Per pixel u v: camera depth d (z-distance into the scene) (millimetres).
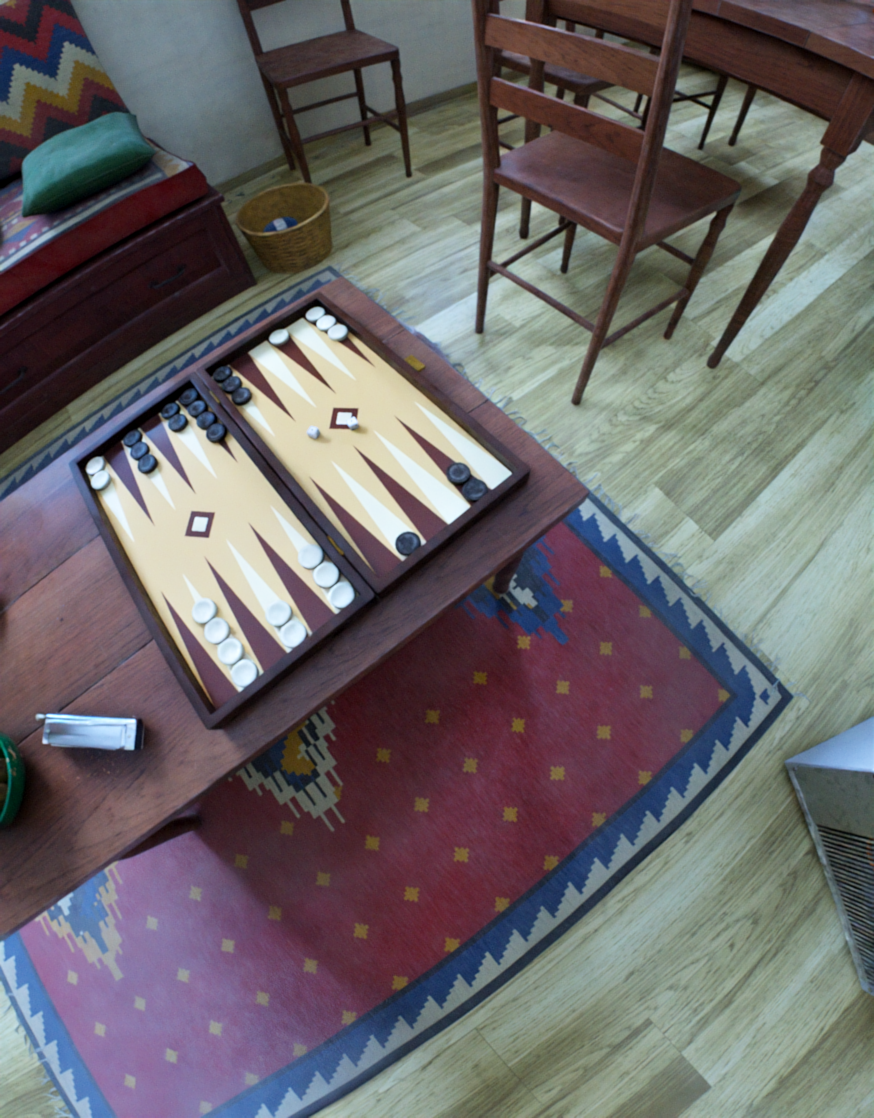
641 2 408
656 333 1205
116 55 1068
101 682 482
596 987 666
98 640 502
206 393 600
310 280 1359
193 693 449
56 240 915
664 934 692
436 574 511
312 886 757
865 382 1117
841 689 826
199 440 591
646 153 565
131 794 435
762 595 915
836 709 813
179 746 453
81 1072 614
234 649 475
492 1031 649
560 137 864
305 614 493
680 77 1963
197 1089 611
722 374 1142
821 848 690
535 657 896
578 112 591
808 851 719
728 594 921
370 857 773
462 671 891
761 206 1452
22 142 1002
